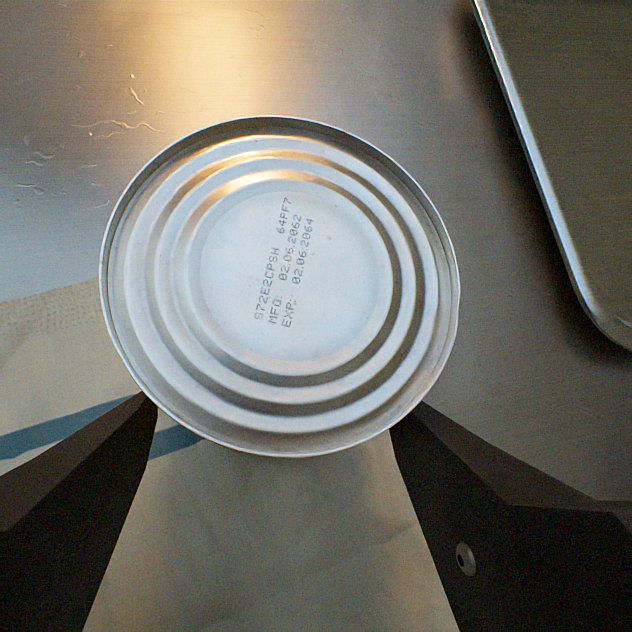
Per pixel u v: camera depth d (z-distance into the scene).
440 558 0.096
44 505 0.071
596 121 0.273
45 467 0.079
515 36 0.280
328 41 0.245
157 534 0.156
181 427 0.169
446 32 0.268
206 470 0.167
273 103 0.225
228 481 0.167
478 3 0.252
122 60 0.213
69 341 0.170
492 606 0.078
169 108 0.211
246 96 0.223
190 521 0.159
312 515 0.170
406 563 0.172
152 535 0.155
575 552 0.059
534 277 0.229
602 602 0.054
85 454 0.084
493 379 0.206
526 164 0.251
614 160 0.266
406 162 0.232
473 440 0.093
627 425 0.215
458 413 0.197
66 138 0.195
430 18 0.269
